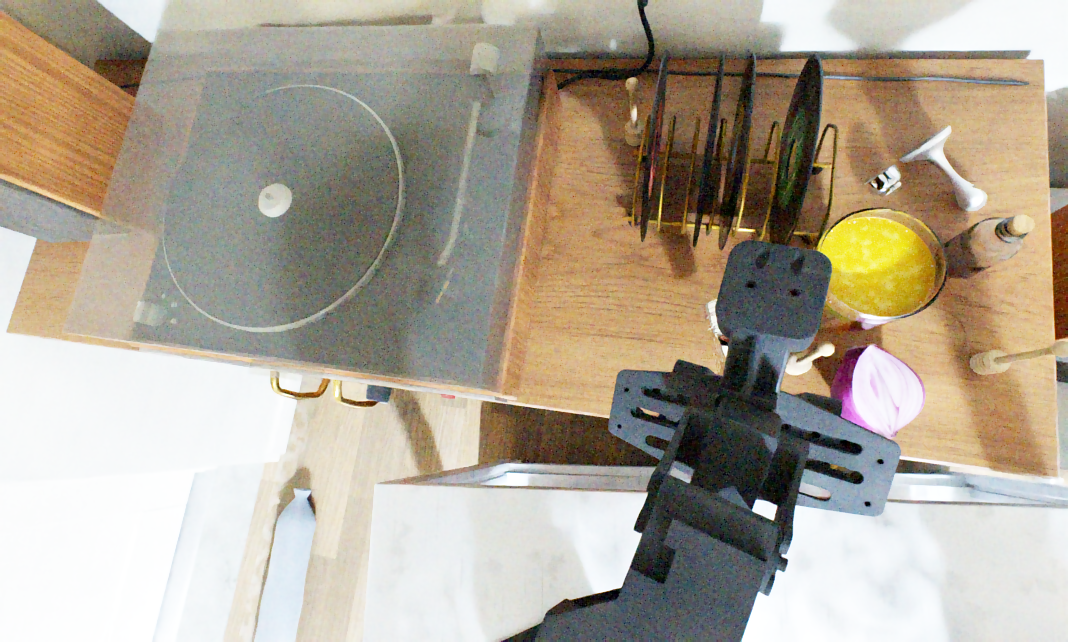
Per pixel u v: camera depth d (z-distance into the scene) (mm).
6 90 561
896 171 540
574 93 661
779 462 249
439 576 644
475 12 641
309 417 1439
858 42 603
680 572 205
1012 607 535
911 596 552
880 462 287
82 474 934
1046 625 527
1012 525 549
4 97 559
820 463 318
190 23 738
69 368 896
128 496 1273
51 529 1126
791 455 246
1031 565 539
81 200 633
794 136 499
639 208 614
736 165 473
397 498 673
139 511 1317
